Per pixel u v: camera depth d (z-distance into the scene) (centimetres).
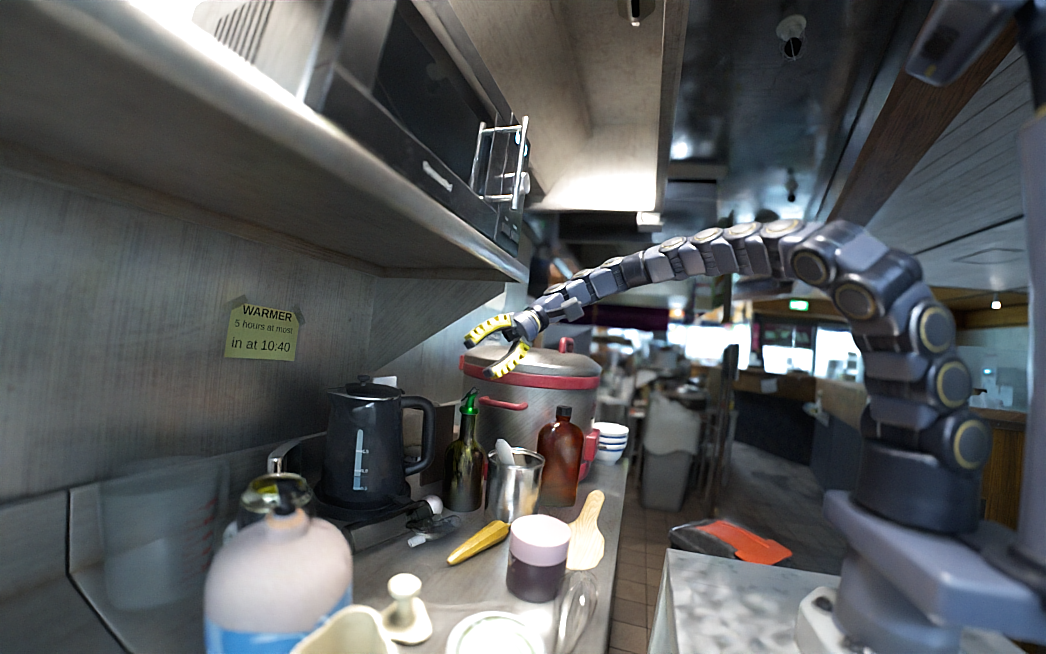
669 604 41.4
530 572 38.2
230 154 26.0
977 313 452.2
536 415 72.5
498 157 53.4
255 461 49.6
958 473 23.7
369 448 53.6
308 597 24.0
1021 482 80.1
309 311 61.0
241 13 29.3
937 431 24.7
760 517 224.1
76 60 14.6
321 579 25.4
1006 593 17.1
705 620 35.3
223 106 15.4
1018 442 81.7
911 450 26.9
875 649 24.9
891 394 28.9
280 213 42.4
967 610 17.6
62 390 28.9
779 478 307.3
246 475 48.0
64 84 16.4
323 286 63.7
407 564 42.4
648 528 207.6
